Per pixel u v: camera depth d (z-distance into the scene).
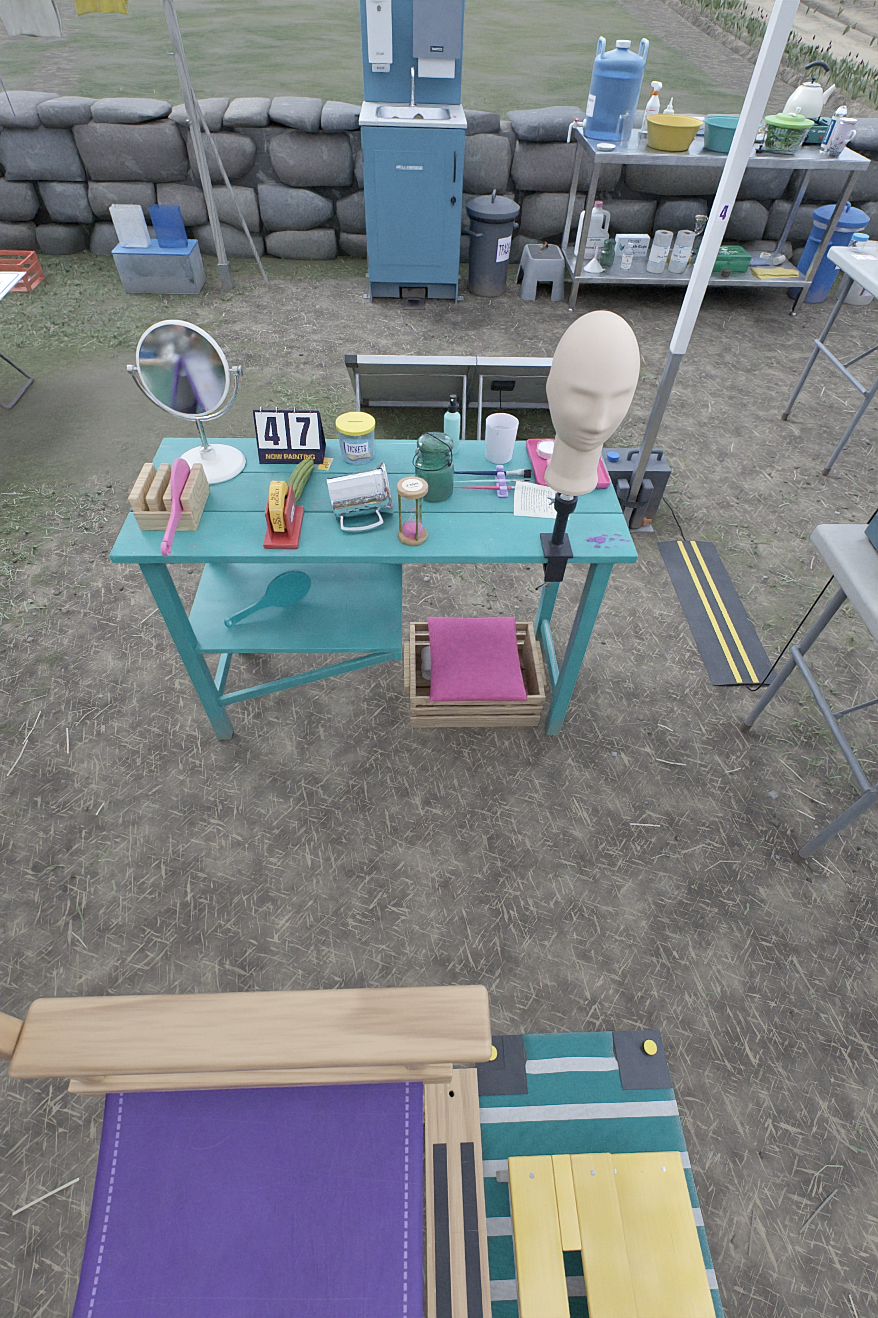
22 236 4.179
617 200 4.213
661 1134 1.269
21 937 1.475
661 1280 1.032
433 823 1.691
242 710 1.908
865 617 1.237
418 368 2.577
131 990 1.410
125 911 1.520
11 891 1.542
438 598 2.245
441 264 3.743
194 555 1.253
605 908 1.559
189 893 1.552
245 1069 0.525
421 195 3.476
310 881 1.580
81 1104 1.275
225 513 1.342
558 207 4.161
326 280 4.121
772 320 3.924
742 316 3.941
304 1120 0.694
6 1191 1.186
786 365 3.526
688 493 2.705
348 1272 0.635
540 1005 1.416
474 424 3.017
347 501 1.277
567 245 4.326
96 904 1.528
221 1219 0.651
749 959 1.492
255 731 1.861
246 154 3.896
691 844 1.674
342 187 4.115
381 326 3.693
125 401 3.055
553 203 4.142
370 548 1.283
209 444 1.491
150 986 1.417
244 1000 0.553
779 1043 1.382
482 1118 1.277
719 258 3.826
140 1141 0.682
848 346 3.712
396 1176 0.676
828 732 1.922
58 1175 1.203
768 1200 1.211
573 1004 1.419
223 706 1.764
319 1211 0.660
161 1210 0.656
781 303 4.106
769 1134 1.277
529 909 1.552
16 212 4.072
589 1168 1.013
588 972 1.463
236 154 3.894
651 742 1.879
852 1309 1.119
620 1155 1.135
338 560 1.275
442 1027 0.544
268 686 1.669
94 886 1.556
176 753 1.805
